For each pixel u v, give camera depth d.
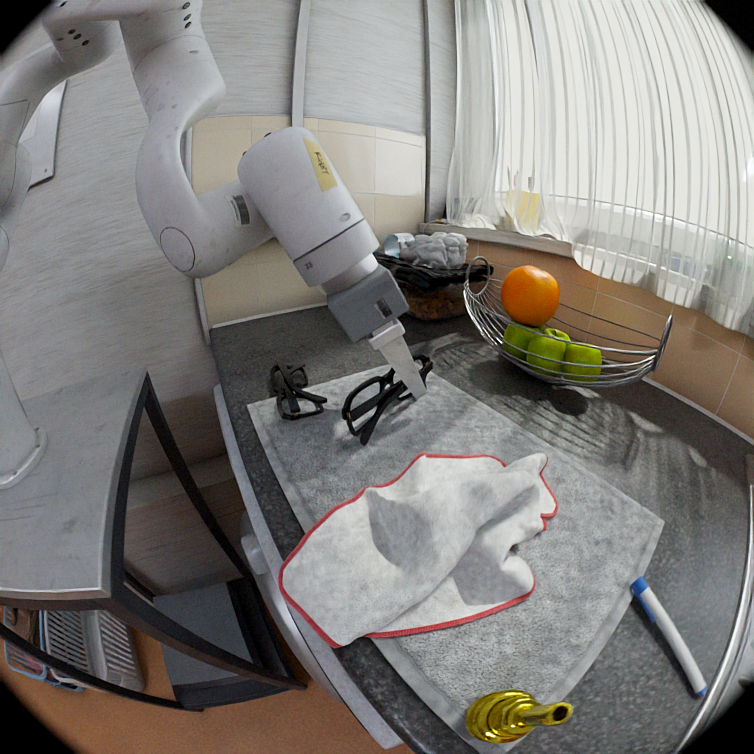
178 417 0.622
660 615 0.087
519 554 0.170
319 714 0.451
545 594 0.139
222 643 0.480
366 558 0.166
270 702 0.463
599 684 0.069
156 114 0.148
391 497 0.218
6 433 0.146
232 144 0.449
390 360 0.279
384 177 0.663
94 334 0.439
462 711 0.079
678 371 0.336
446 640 0.122
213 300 0.571
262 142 0.174
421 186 0.729
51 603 0.081
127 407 0.308
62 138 0.221
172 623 0.180
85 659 0.307
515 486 0.163
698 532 0.137
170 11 0.068
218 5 0.234
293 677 0.495
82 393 0.327
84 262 0.375
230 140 0.443
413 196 0.730
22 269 0.276
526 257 0.559
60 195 0.281
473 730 0.062
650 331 0.372
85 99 0.206
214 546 0.709
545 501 0.206
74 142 0.246
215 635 0.496
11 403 0.162
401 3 0.408
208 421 0.673
